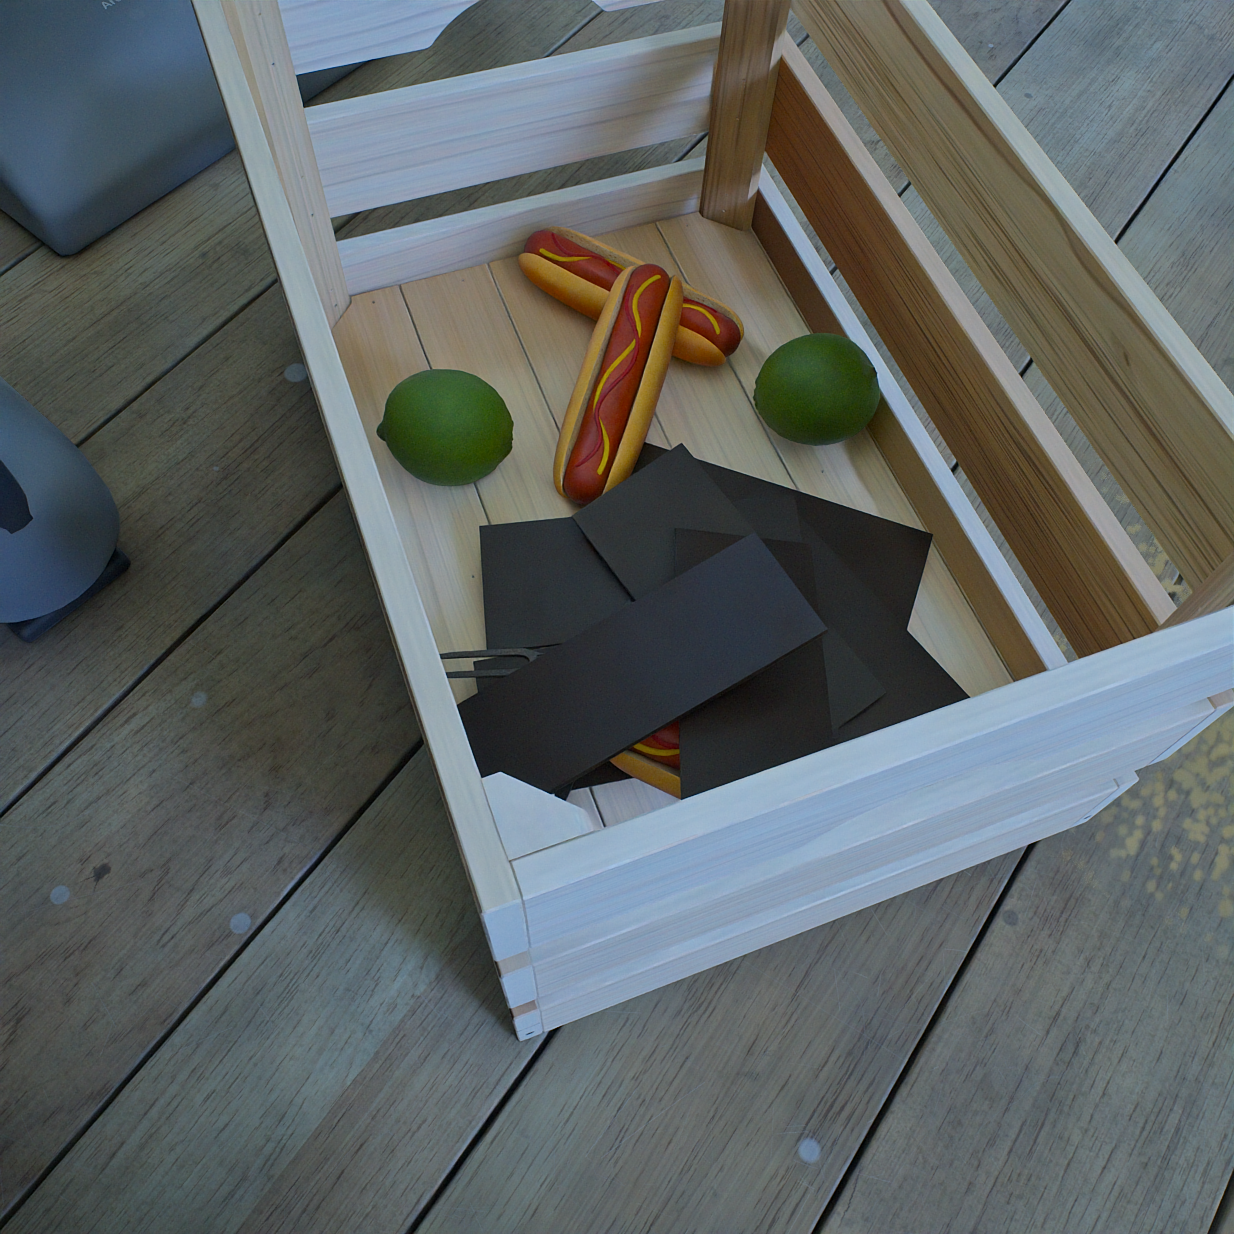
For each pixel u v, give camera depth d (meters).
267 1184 0.504
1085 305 0.459
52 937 0.550
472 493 0.642
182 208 0.784
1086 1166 0.520
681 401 0.678
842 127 0.611
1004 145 0.477
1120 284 0.438
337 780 0.593
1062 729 0.384
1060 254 0.464
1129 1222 0.510
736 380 0.687
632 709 0.525
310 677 0.621
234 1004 0.539
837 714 0.571
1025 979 0.559
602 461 0.622
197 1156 0.508
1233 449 0.407
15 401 0.598
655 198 0.732
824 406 0.618
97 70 0.743
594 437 0.624
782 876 0.425
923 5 0.515
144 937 0.552
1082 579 0.517
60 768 0.591
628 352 0.636
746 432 0.669
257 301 0.746
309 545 0.660
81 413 0.698
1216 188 0.833
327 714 0.611
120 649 0.624
